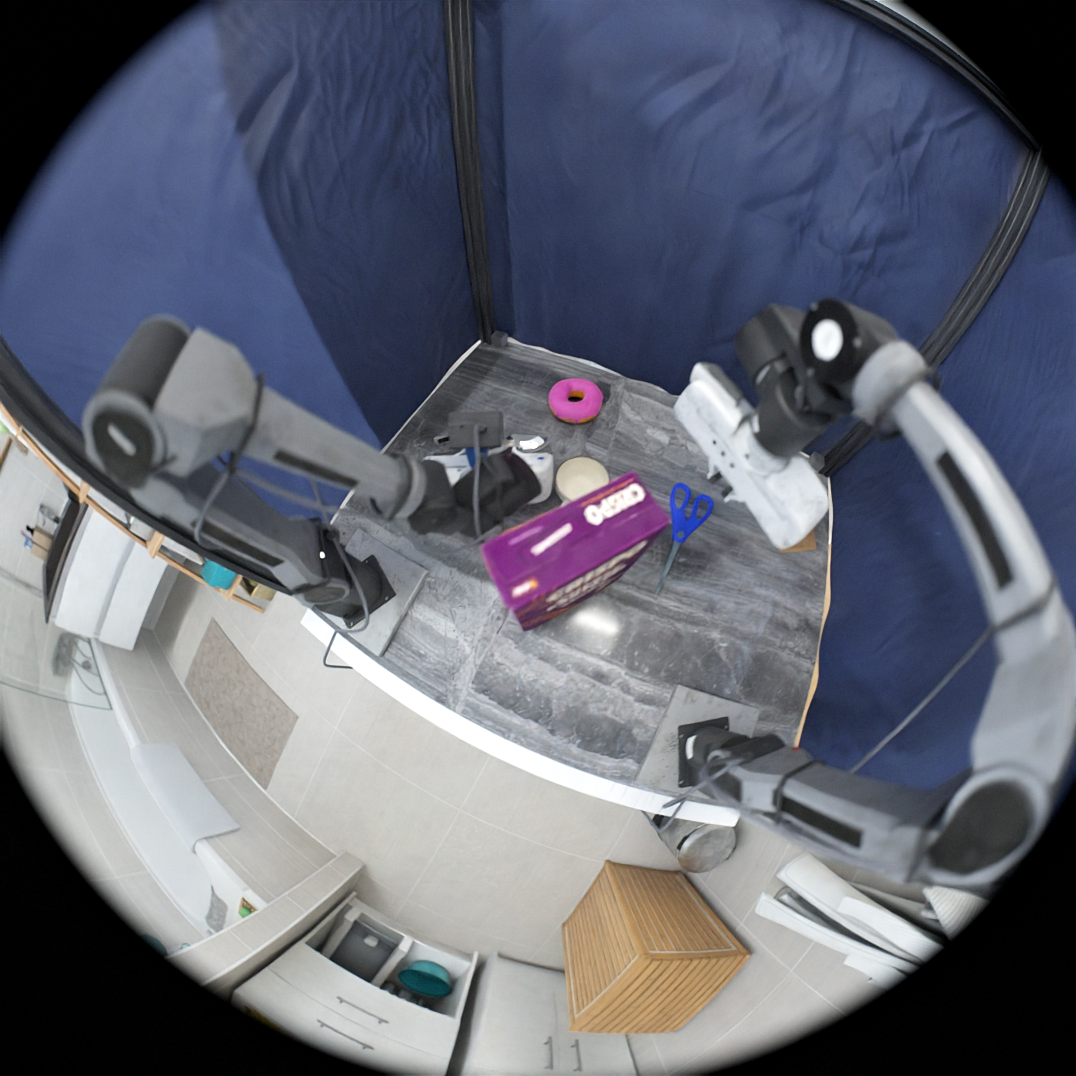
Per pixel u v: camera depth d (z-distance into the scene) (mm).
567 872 725
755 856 505
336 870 541
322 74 109
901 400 106
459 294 591
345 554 378
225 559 286
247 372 151
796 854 387
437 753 973
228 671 996
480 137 344
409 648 418
